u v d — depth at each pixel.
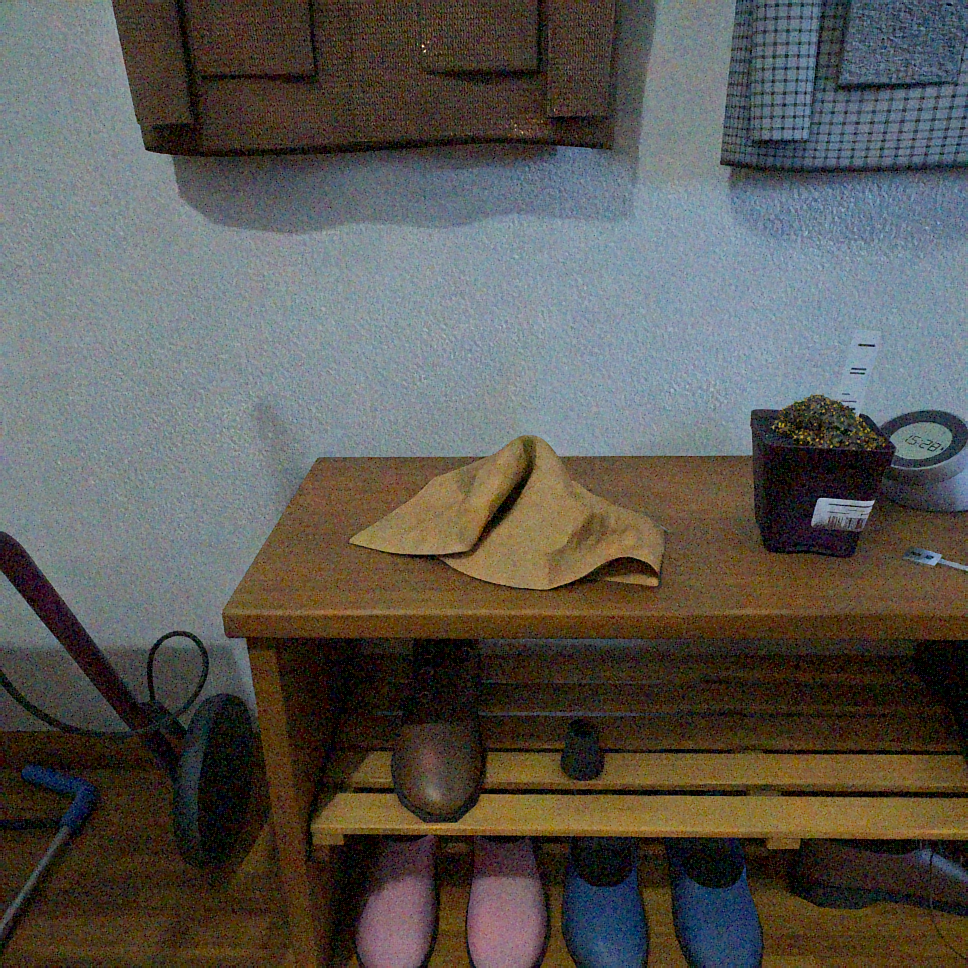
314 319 0.813
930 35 0.636
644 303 0.798
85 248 0.790
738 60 0.667
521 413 0.847
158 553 0.924
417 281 0.795
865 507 0.603
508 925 0.783
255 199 0.768
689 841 0.887
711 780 0.727
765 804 0.700
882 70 0.647
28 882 0.861
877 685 0.854
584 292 0.796
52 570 0.936
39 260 0.796
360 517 0.711
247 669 0.985
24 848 0.926
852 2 0.628
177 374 0.839
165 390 0.846
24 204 0.775
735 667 0.887
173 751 0.850
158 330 0.821
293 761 0.645
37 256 0.795
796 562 0.622
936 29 0.634
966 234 0.765
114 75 0.729
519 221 0.771
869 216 0.761
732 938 0.770
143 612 0.956
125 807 0.983
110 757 1.035
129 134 0.748
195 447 0.871
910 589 0.581
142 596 0.947
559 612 0.560
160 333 0.822
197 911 0.845
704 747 0.778
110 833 0.946
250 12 0.643
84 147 0.754
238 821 0.927
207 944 0.810
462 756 0.709
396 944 0.772
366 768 0.747
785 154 0.684
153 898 0.861
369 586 0.595
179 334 0.822
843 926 0.819
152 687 0.768
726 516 0.703
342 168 0.756
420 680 0.766
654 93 0.724
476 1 0.636
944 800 0.701
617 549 0.633
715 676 0.877
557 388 0.835
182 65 0.655
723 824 0.679
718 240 0.773
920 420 0.717
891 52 0.641
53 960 0.796
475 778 0.709
